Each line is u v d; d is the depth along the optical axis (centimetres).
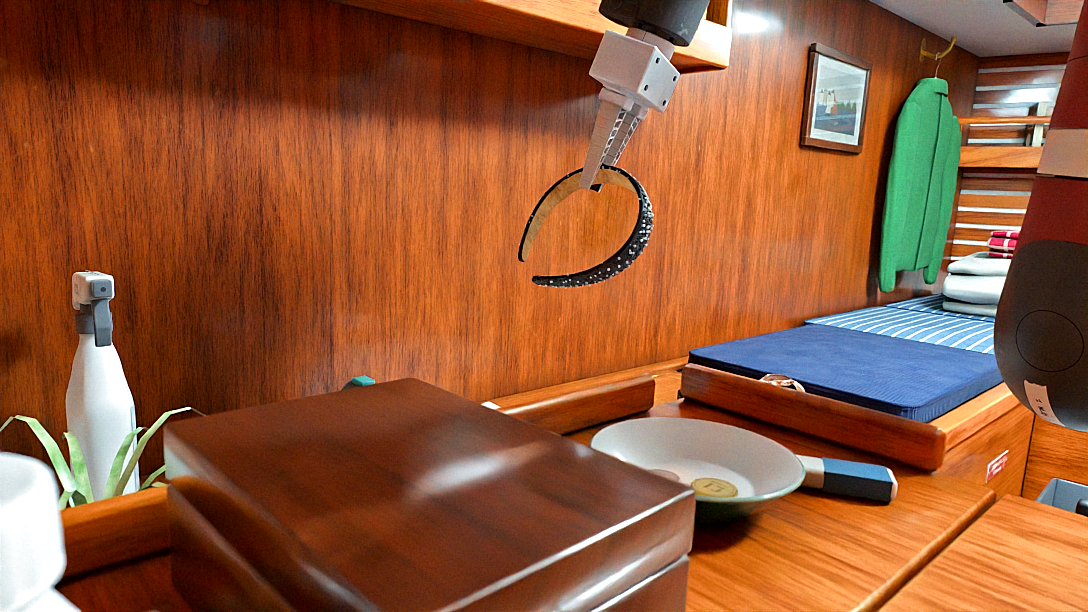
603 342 138.2
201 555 23.2
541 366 127.5
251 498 19.7
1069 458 145.7
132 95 77.2
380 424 26.1
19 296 73.2
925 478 39.7
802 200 183.7
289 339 94.0
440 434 25.3
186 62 80.3
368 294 101.0
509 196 116.0
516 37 107.1
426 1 88.2
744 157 161.9
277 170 89.3
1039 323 47.1
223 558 21.6
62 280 75.5
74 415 68.0
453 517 19.0
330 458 22.7
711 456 38.7
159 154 79.9
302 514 18.8
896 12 202.2
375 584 15.7
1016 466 145.6
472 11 92.3
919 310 218.8
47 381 76.1
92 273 68.7
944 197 234.2
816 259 194.4
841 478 36.5
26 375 74.7
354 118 95.3
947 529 33.7
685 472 37.1
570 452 24.1
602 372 139.4
